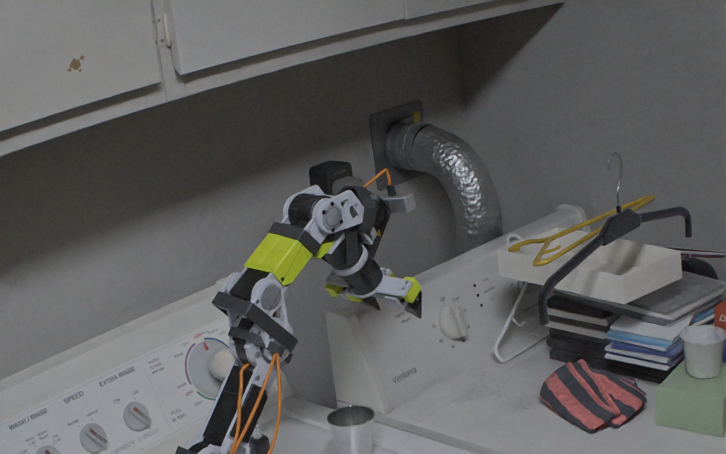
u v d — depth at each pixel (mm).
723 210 2387
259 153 2339
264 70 1899
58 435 1991
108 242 2135
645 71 2376
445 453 2018
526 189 2730
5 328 2021
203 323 2201
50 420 1986
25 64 1560
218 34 1787
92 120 1690
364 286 1829
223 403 1732
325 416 2196
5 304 2009
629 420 2037
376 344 2170
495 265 2385
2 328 2016
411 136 2530
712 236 2432
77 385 2026
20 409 1955
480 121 2739
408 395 2209
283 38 1882
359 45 2036
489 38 2618
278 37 1874
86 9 1605
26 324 2050
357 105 2498
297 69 2353
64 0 1574
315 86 2399
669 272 2057
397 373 2196
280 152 2378
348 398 2210
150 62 1711
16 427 1946
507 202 2786
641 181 2502
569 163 2615
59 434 1992
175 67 1761
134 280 2199
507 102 2662
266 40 1858
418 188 2698
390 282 1828
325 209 1705
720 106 2287
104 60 1652
